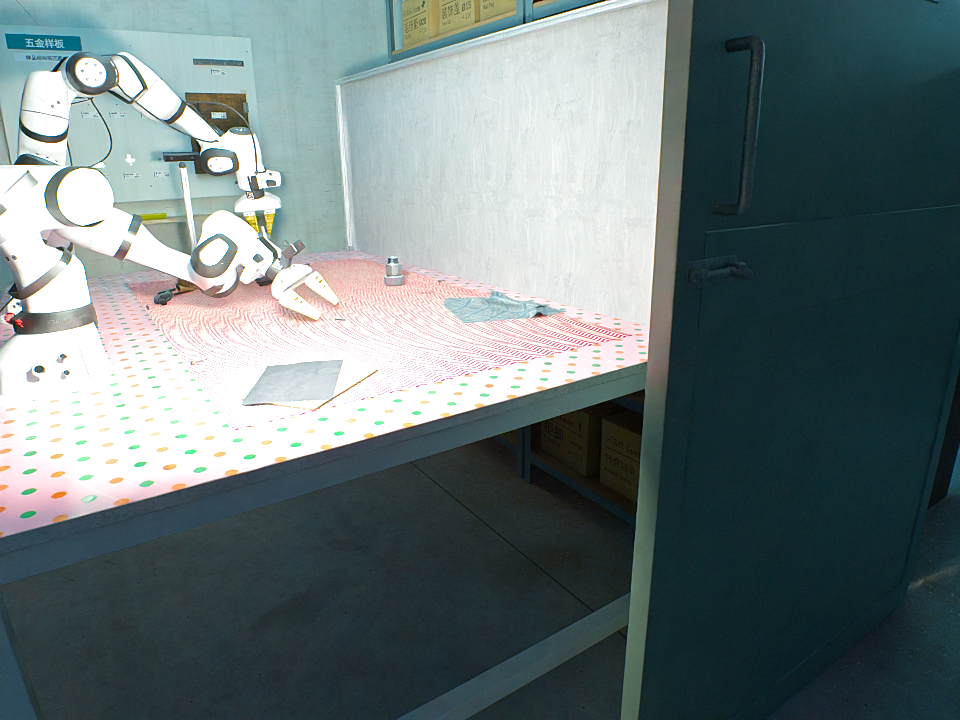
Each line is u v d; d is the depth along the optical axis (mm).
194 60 3078
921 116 1091
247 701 1435
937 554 1905
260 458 835
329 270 2268
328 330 1461
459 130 1930
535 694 1447
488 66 1753
